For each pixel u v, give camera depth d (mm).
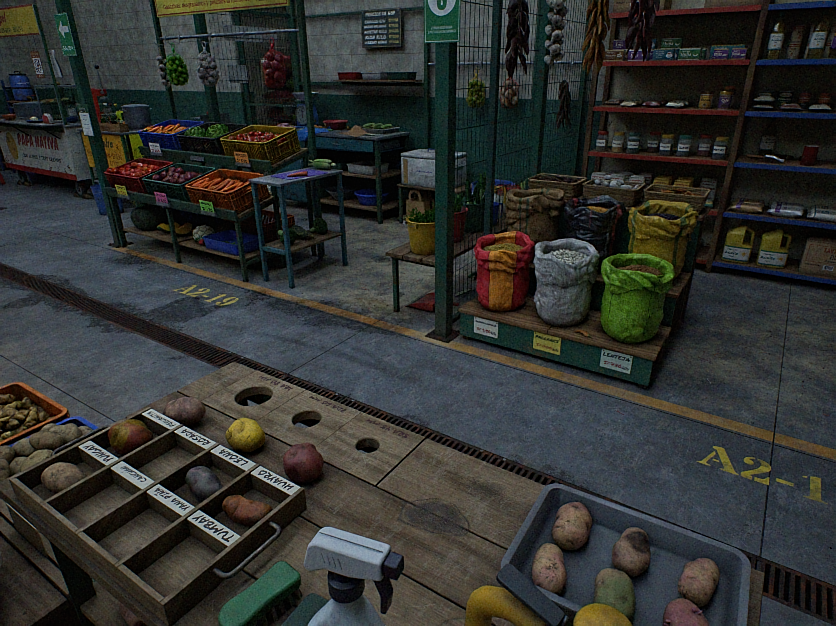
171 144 4622
